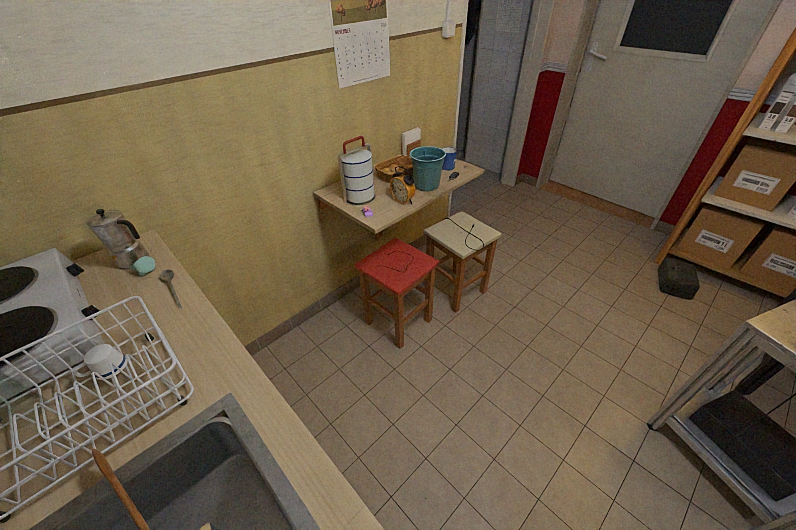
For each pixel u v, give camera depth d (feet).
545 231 8.624
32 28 2.798
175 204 4.144
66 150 3.269
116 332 2.879
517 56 8.944
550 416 5.154
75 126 3.236
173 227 4.249
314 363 5.959
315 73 4.590
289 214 5.333
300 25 4.187
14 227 3.266
